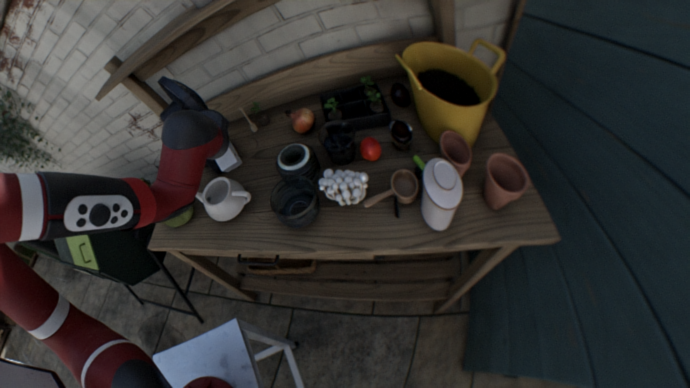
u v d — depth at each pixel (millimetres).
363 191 343
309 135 549
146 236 1302
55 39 804
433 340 342
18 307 400
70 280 3303
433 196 175
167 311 1779
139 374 336
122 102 1054
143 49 615
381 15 205
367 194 367
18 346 3705
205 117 397
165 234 854
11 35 816
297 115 531
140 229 1208
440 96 135
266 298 1244
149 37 697
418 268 469
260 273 1089
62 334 440
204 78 782
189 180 417
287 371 941
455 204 124
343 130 412
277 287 998
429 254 432
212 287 1581
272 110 702
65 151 1672
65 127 1399
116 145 1401
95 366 365
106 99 1069
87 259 1188
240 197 607
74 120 1305
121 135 1295
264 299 1251
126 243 1223
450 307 308
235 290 1172
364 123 389
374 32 277
